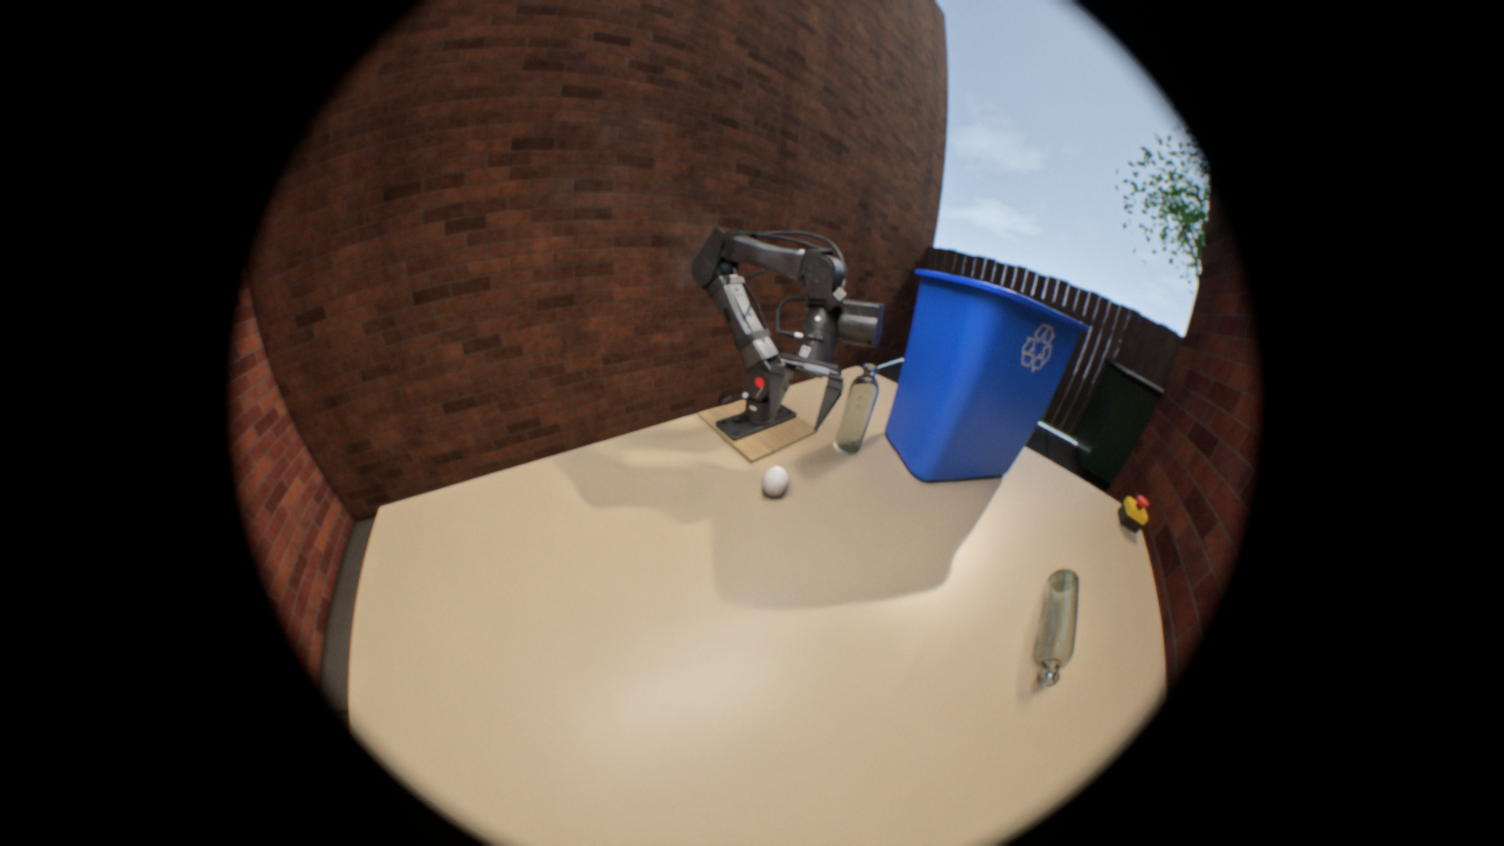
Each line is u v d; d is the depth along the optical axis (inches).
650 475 19.15
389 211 21.25
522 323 47.83
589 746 5.06
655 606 11.23
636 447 21.66
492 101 23.54
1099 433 60.05
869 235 100.90
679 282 65.80
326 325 18.68
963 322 15.07
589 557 12.89
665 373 74.48
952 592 11.81
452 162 25.36
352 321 23.01
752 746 6.08
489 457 52.37
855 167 80.93
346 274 19.24
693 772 4.96
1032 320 13.05
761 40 41.81
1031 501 17.59
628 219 51.89
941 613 10.81
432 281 32.68
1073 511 15.76
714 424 24.92
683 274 65.46
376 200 18.38
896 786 3.91
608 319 59.28
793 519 16.85
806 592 12.53
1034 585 10.90
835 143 71.54
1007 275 106.44
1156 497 13.83
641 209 52.42
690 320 72.27
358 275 21.27
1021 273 100.16
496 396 49.44
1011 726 4.49
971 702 6.30
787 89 53.86
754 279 78.54
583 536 13.97
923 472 19.72
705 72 41.88
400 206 22.42
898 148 88.95
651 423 78.28
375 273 23.82
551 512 14.93
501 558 11.33
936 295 17.63
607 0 20.71
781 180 68.22
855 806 3.50
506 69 21.06
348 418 26.25
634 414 73.73
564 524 14.39
